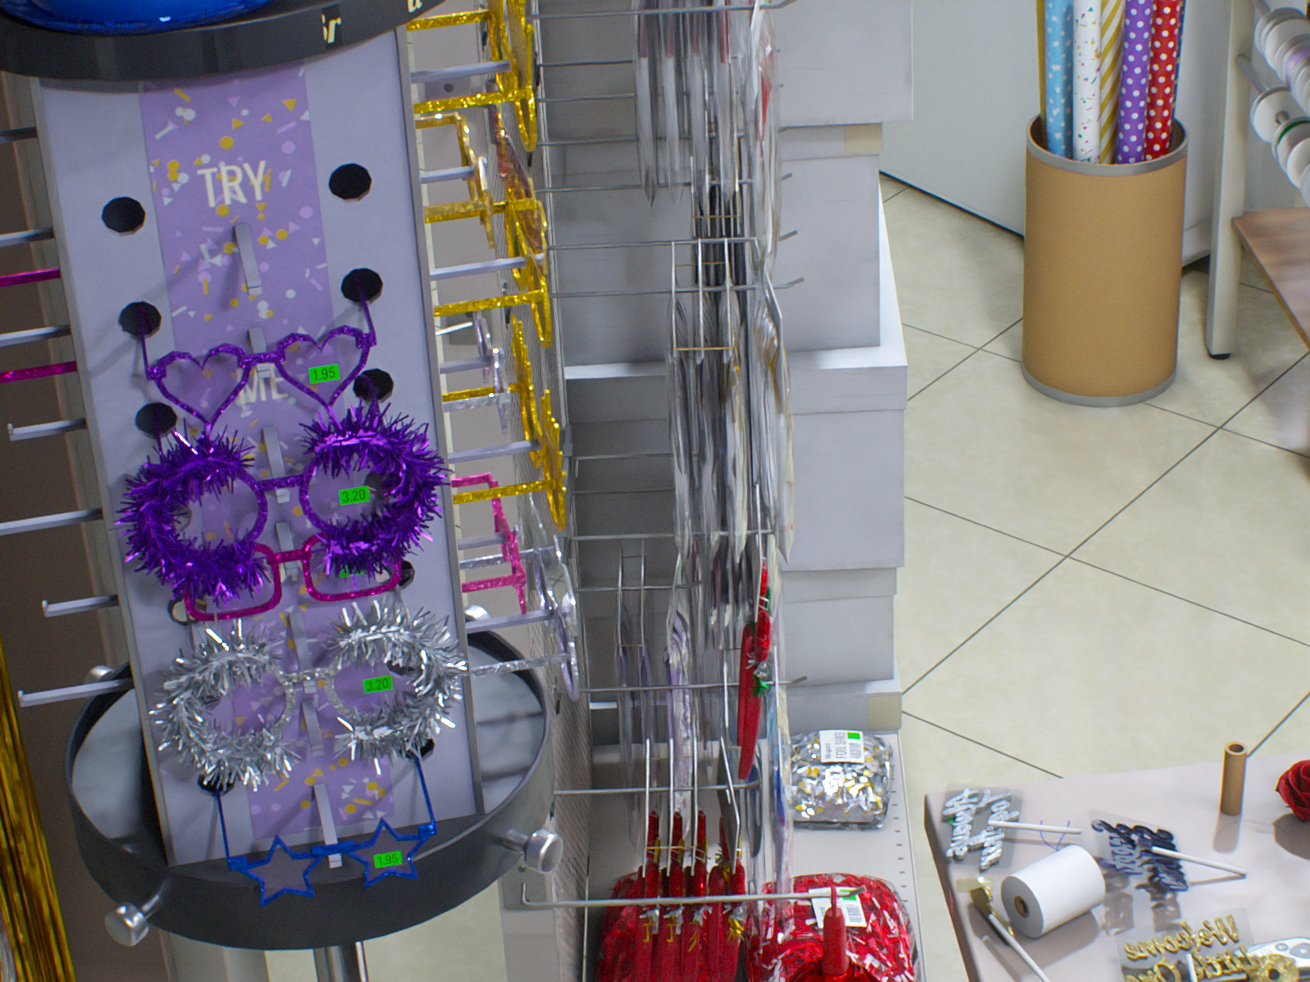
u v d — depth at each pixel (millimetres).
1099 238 4212
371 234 1620
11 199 2155
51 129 1542
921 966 3010
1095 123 4137
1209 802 2080
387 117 1584
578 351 3150
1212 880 2003
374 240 1622
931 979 3257
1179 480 4172
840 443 3184
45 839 2488
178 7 1459
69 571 2341
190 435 1662
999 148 4826
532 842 1831
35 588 2347
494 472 2341
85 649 2384
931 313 4661
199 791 1798
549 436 1783
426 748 1921
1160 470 4199
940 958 3288
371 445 1593
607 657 3355
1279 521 4061
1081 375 4348
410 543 1736
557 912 2664
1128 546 4025
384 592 1691
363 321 1648
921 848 3465
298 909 1786
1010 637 3845
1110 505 4122
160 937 2561
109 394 1636
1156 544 4026
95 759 1929
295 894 1779
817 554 3265
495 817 1833
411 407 1686
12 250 2179
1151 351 4335
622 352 3153
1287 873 2004
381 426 1609
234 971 2692
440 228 2219
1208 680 3734
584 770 3338
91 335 1613
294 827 1829
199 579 1615
